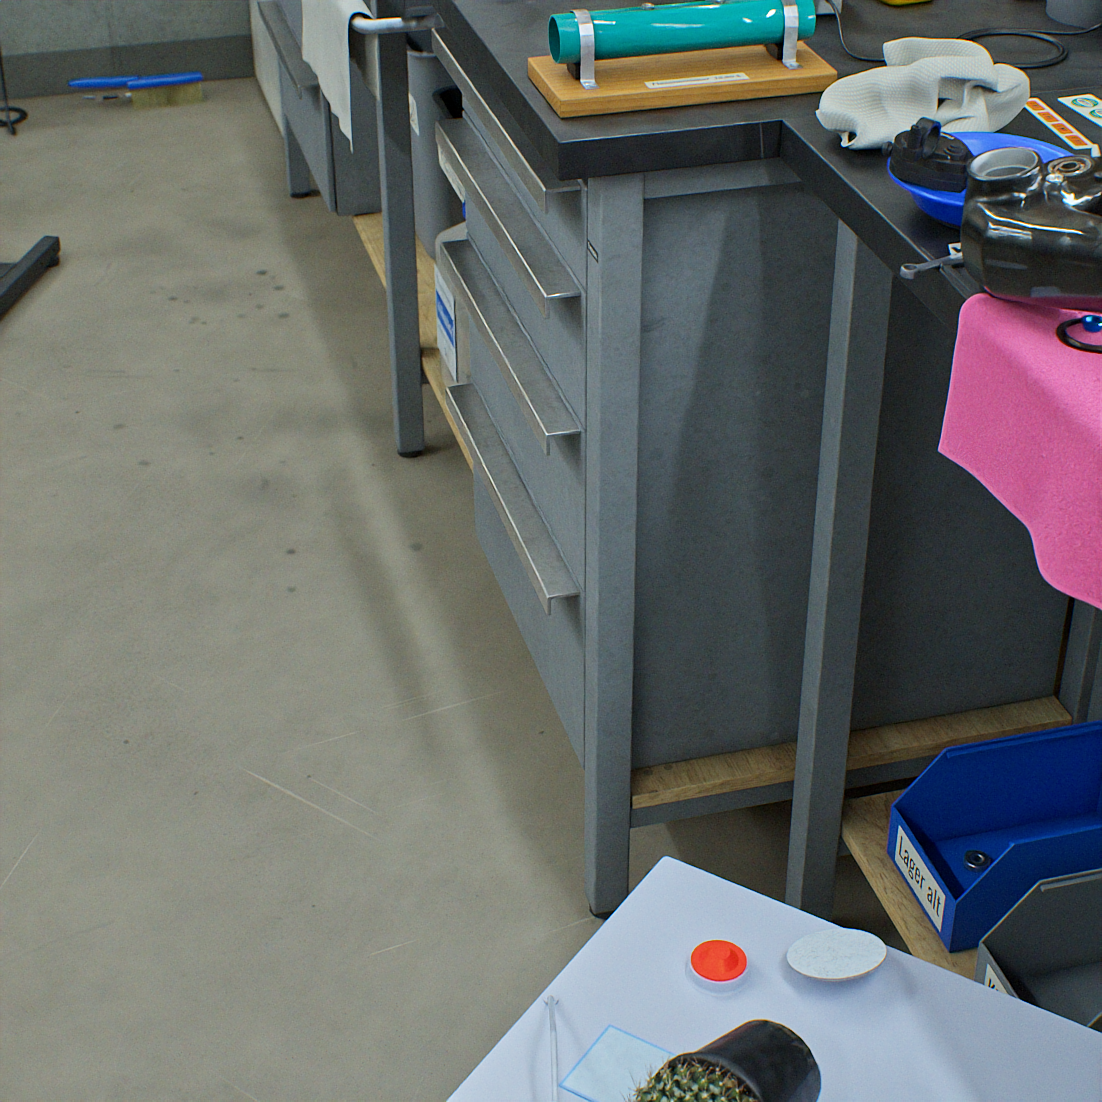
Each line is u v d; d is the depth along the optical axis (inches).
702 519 78.33
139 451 120.69
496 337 81.99
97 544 111.90
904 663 85.16
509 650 103.16
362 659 102.54
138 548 111.53
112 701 99.61
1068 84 69.54
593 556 76.38
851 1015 58.53
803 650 83.27
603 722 80.29
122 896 87.66
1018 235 51.22
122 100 171.77
